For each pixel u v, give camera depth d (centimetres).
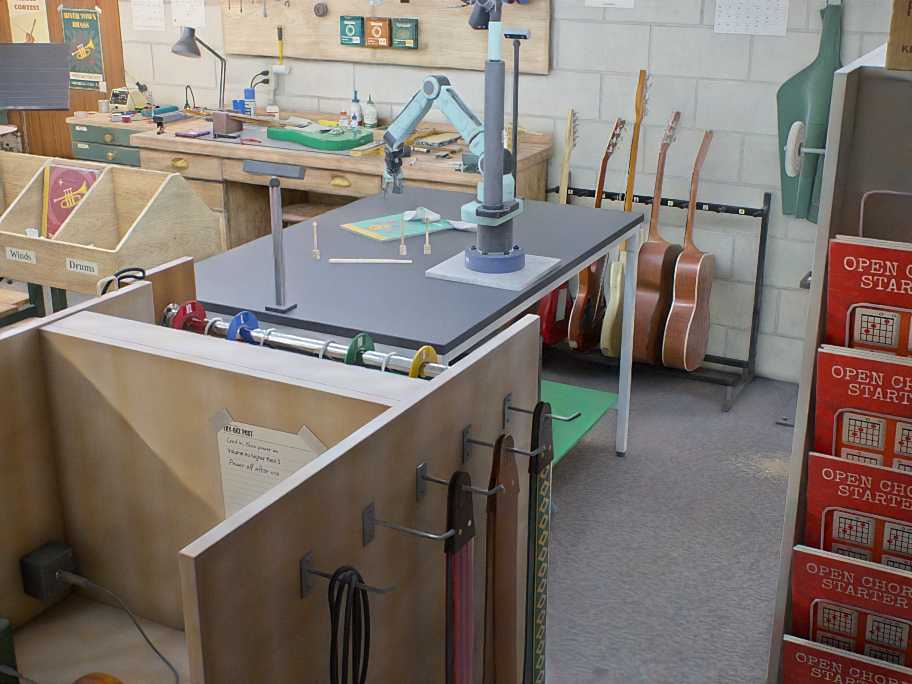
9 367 152.3
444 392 136.9
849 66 173.7
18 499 157.5
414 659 141.7
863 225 182.3
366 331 282.8
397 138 337.6
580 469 411.9
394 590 133.9
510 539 147.3
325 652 122.2
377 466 125.5
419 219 379.1
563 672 302.0
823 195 174.0
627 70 479.2
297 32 545.9
